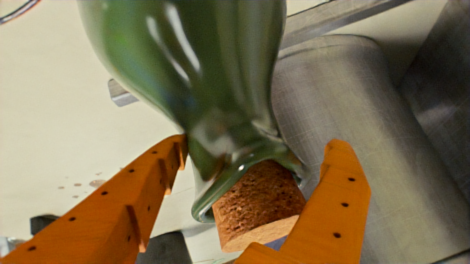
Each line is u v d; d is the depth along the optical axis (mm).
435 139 437
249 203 103
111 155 391
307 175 115
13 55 232
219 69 116
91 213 88
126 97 277
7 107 272
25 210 442
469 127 371
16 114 283
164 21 114
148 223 100
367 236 257
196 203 110
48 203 446
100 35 126
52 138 327
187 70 116
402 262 249
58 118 304
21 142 317
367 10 283
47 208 458
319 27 281
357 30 337
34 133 311
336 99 303
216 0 114
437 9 352
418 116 456
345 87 310
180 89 118
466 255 259
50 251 77
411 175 282
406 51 407
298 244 76
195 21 114
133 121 346
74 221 86
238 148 93
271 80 132
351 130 291
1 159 330
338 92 306
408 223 261
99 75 274
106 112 318
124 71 129
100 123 330
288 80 311
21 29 218
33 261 75
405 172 282
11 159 335
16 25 214
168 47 116
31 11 209
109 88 278
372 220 261
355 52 334
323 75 312
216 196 102
